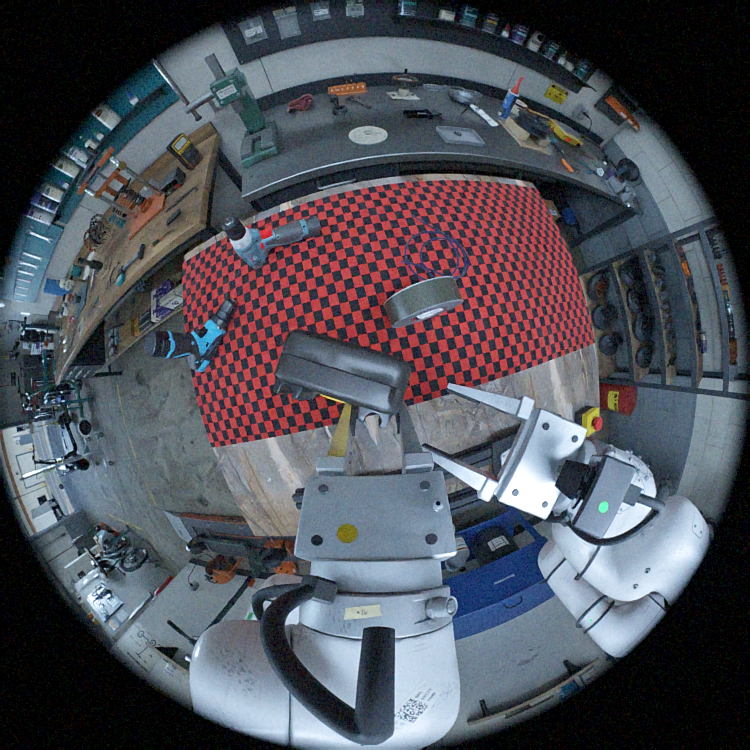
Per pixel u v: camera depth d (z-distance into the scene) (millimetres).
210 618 730
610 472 57
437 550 81
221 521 1354
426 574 68
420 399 460
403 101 420
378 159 458
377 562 69
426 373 457
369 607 50
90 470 1549
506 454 412
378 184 437
